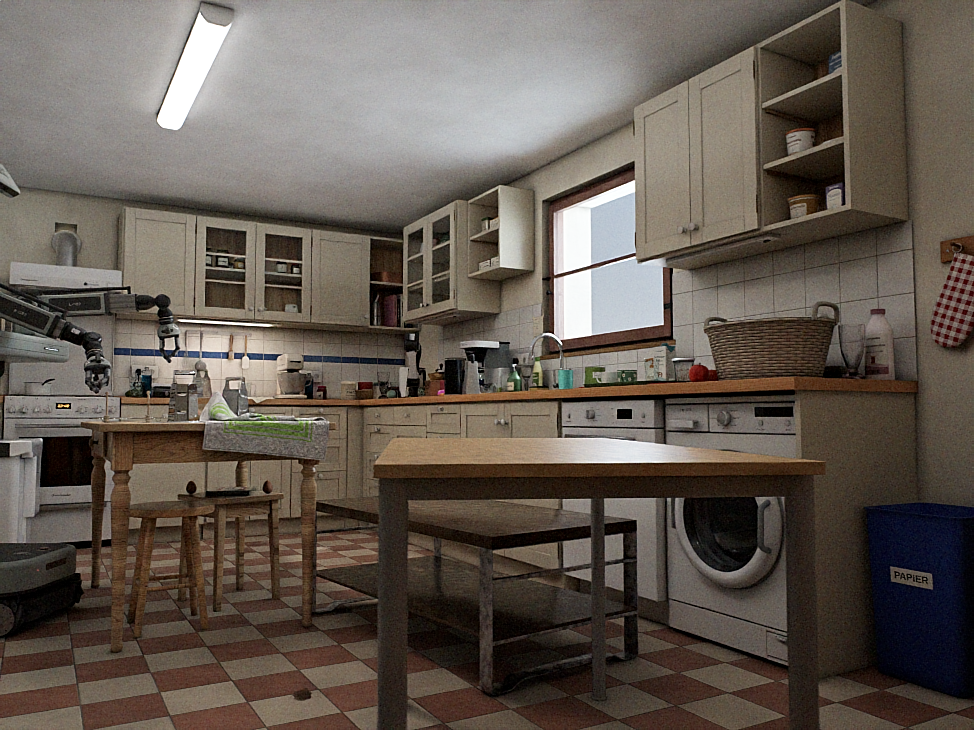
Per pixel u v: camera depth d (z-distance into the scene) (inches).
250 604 128.45
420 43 123.08
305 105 147.56
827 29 107.68
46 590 118.43
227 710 82.03
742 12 113.68
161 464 191.02
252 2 110.90
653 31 119.27
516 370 190.73
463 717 80.11
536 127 158.80
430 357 233.77
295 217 230.32
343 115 152.45
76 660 98.91
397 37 121.14
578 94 142.56
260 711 81.75
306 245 222.77
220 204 216.23
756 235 113.91
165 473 191.36
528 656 100.51
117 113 151.42
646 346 149.78
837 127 115.01
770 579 97.27
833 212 101.59
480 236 190.71
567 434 129.06
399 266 250.59
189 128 159.30
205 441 105.87
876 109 103.11
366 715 80.65
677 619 111.19
